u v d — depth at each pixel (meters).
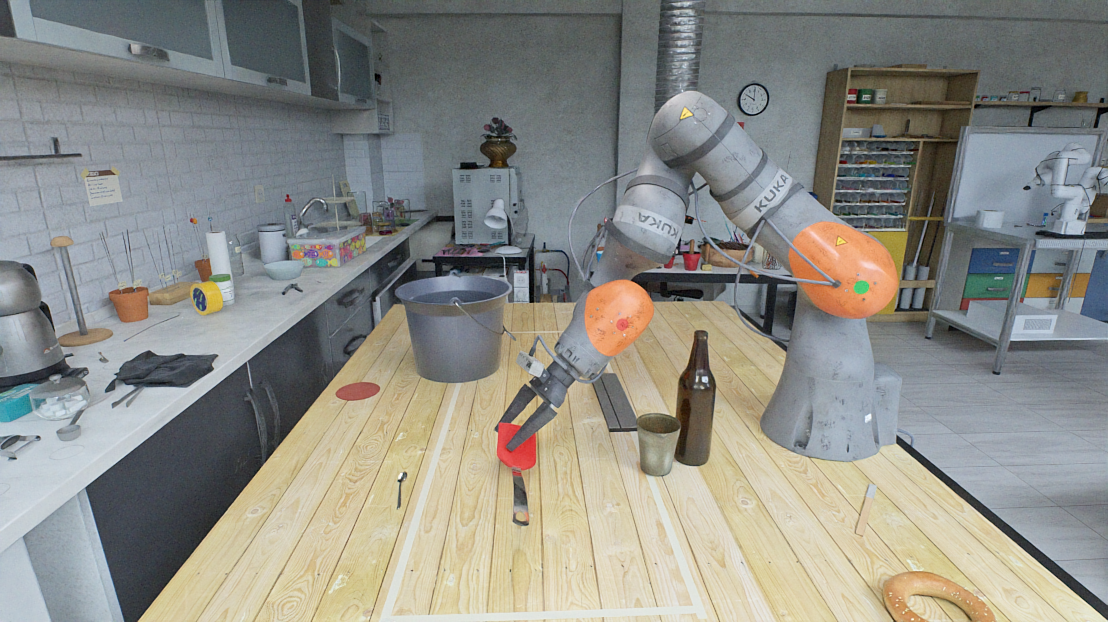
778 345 1.768
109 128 1.807
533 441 1.102
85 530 0.989
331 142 3.848
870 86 4.371
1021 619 0.737
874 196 4.411
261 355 1.619
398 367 1.596
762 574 0.826
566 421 1.287
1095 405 3.147
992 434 2.846
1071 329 3.721
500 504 0.992
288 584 0.809
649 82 4.227
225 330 1.656
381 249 2.897
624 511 0.972
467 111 4.394
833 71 4.254
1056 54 4.344
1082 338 3.556
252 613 0.757
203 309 1.810
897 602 0.739
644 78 4.218
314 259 2.463
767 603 0.774
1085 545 2.043
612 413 1.297
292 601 0.778
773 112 4.438
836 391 1.110
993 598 0.774
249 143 2.726
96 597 1.032
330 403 1.376
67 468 0.947
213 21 1.860
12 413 1.106
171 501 1.203
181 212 2.191
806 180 4.596
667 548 0.882
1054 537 2.090
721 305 2.189
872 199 4.431
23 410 1.129
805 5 4.114
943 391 3.347
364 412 1.330
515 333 1.876
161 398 1.213
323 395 1.419
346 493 1.022
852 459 1.114
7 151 1.442
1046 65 4.366
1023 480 2.452
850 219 4.481
